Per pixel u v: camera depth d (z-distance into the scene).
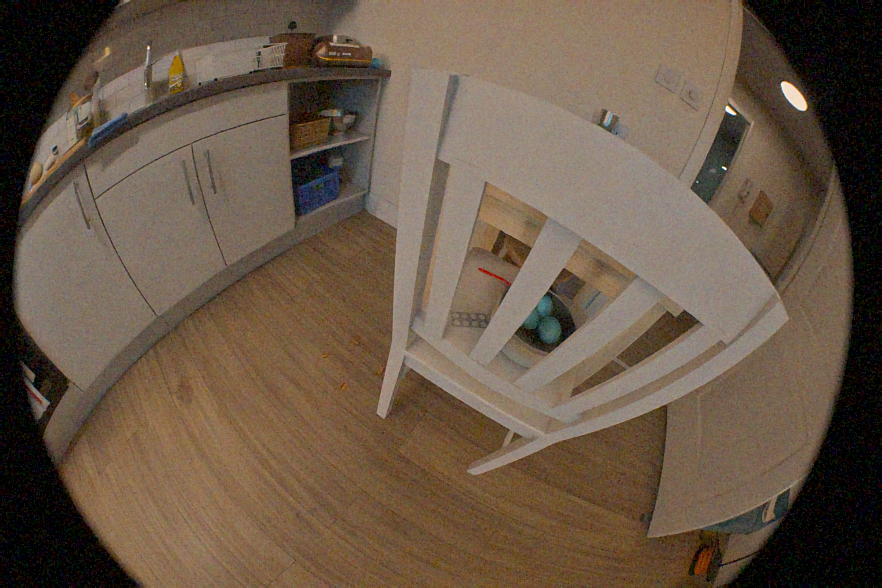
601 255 0.420
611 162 0.127
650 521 0.517
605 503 0.635
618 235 0.148
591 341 0.232
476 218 0.228
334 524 0.512
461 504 0.636
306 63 0.897
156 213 0.490
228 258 0.877
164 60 0.349
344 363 0.912
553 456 0.788
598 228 0.155
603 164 0.131
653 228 0.130
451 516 0.602
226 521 0.381
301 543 0.432
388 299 1.171
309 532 0.468
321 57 0.707
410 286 0.351
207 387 0.672
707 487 0.365
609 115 0.594
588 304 1.121
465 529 0.572
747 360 0.516
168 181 0.484
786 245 0.679
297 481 0.578
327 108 1.293
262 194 0.882
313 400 0.784
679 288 0.137
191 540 0.249
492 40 0.705
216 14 0.392
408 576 0.428
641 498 0.626
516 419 0.446
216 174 0.647
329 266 1.232
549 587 0.387
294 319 0.984
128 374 0.514
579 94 0.676
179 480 0.390
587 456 0.792
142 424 0.433
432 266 0.719
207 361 0.736
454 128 0.183
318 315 1.027
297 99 1.165
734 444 0.365
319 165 1.299
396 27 0.831
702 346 0.147
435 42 0.814
